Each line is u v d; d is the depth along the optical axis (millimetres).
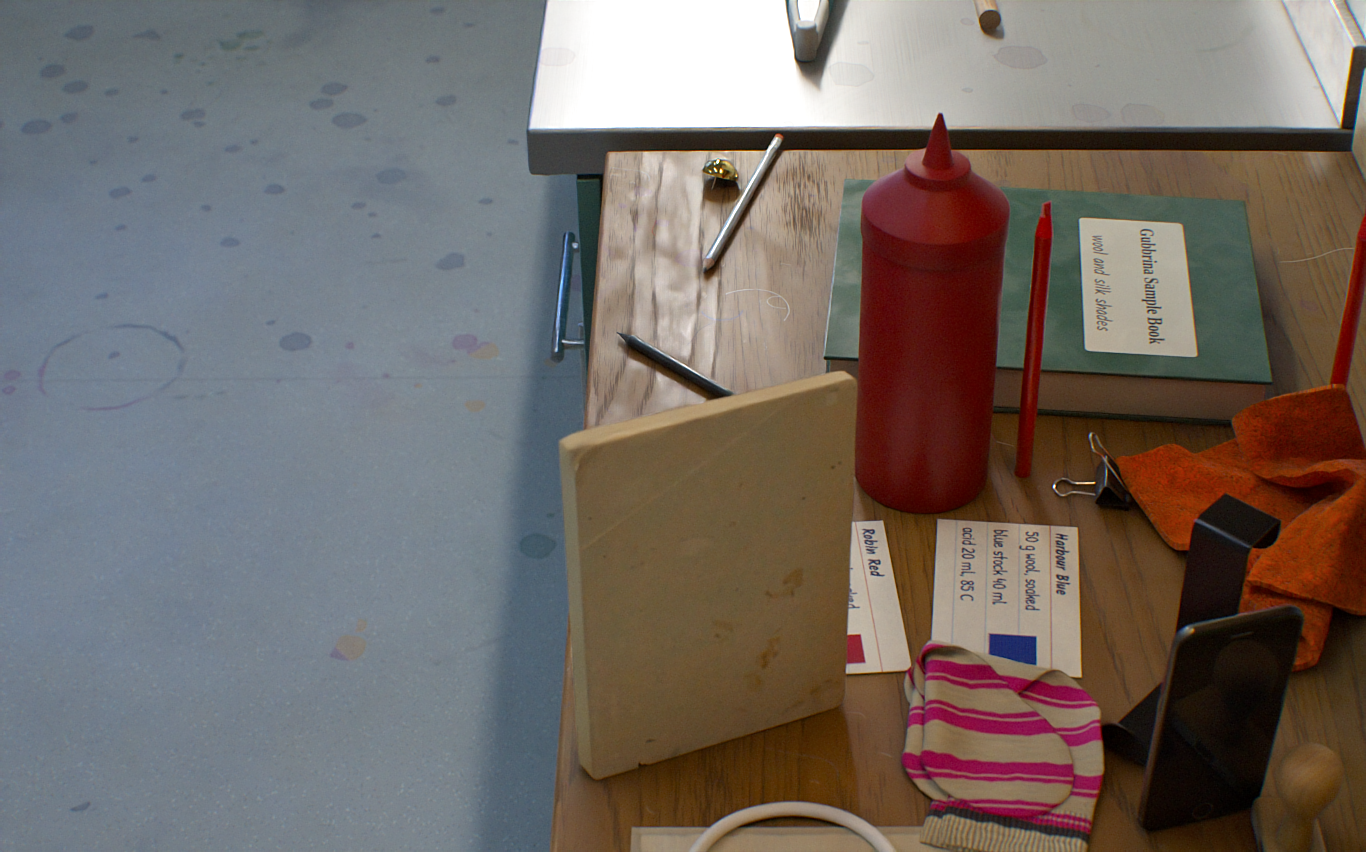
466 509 2742
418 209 3301
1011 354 1362
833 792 1125
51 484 2798
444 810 2343
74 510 2755
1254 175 1594
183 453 2843
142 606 2610
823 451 1066
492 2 3840
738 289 1488
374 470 2807
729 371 1415
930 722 1136
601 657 1087
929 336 1223
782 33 1780
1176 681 1026
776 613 1116
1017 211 1493
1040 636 1211
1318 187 1580
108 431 2884
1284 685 1049
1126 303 1404
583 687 1098
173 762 2405
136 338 3052
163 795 2366
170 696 2488
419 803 2352
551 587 2624
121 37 3780
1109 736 1135
